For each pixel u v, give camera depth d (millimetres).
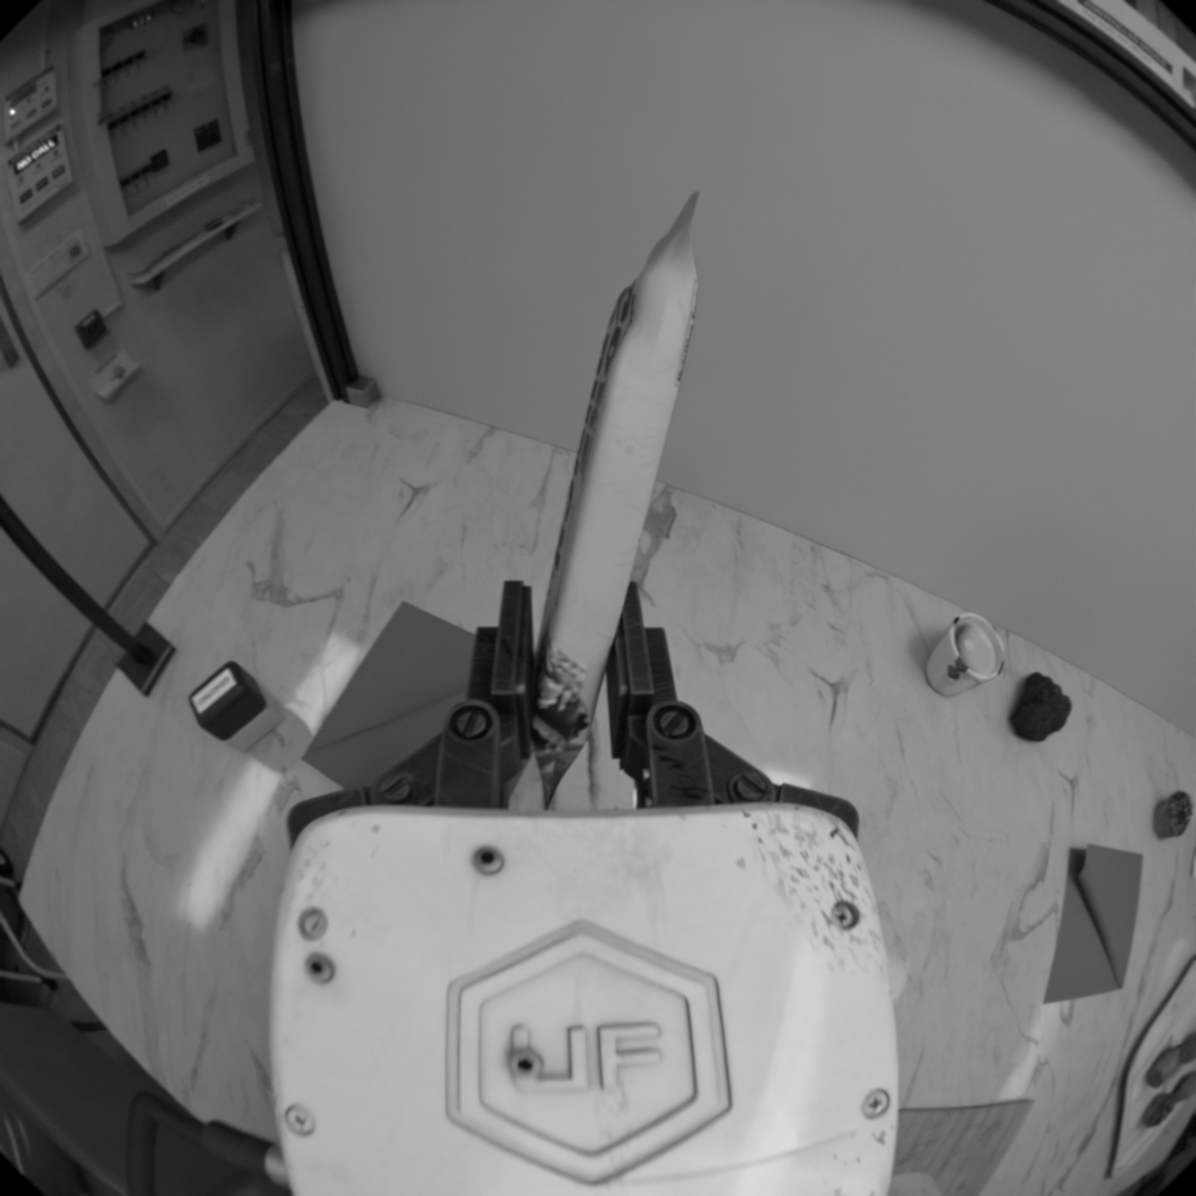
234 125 826
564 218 353
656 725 118
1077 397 269
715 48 201
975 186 204
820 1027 57
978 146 180
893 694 441
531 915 70
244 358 1532
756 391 419
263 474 545
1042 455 323
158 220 898
